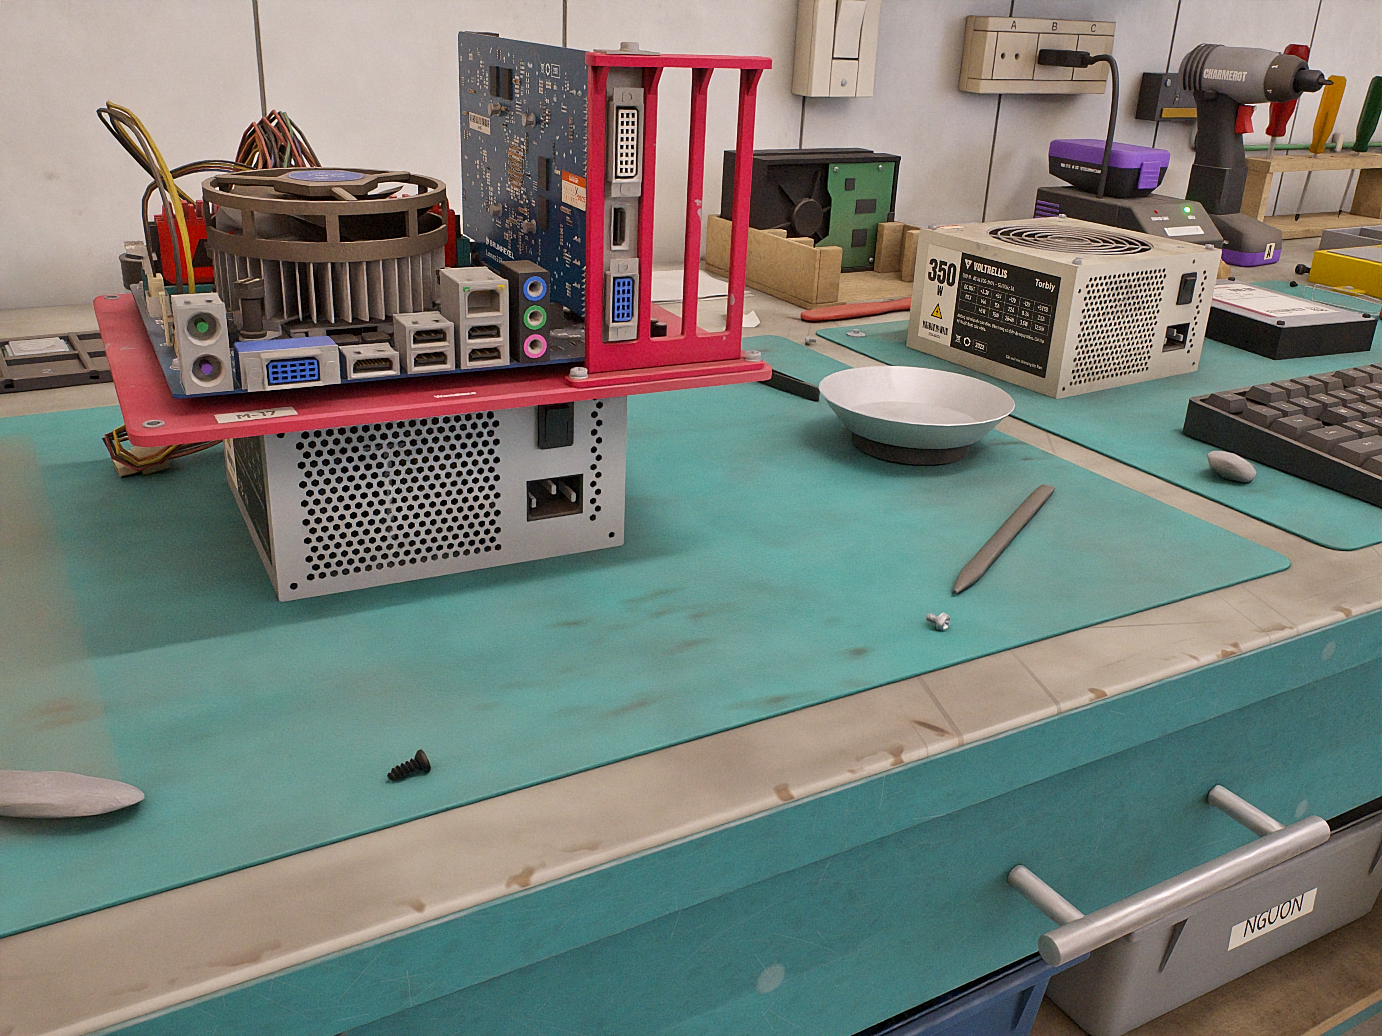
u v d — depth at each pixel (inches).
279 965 12.46
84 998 11.86
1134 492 25.50
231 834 14.09
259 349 16.67
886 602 20.30
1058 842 19.76
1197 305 34.13
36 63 33.64
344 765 15.42
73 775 14.43
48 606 18.88
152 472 23.94
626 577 20.73
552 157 19.31
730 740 16.47
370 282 18.37
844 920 17.66
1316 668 20.91
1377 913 54.09
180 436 16.03
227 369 16.46
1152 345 32.97
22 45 33.33
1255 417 27.74
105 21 34.10
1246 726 21.47
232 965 12.34
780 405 29.87
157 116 35.57
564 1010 15.42
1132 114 55.09
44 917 12.73
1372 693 23.43
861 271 44.37
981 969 19.94
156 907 13.05
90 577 19.84
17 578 19.69
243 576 20.12
